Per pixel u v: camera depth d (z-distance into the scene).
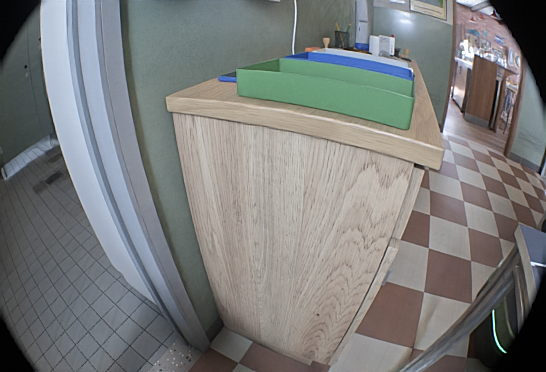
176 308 0.643
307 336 0.660
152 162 0.465
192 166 0.516
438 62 2.155
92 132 0.388
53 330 0.781
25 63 1.788
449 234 1.276
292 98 0.358
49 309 0.869
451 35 1.889
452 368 0.645
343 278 0.471
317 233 0.445
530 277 0.192
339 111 0.332
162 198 0.513
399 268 1.130
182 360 0.803
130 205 0.443
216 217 0.562
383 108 0.298
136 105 0.393
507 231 1.213
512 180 1.733
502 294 0.292
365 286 0.454
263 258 0.556
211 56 0.514
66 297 0.954
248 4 0.553
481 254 1.109
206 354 0.834
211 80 0.521
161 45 0.392
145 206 0.468
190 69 0.476
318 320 0.588
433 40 2.050
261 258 0.559
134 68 0.362
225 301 0.775
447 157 2.050
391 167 0.322
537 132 1.676
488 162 2.010
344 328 0.558
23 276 0.987
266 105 0.364
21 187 1.785
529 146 1.836
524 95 1.622
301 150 0.379
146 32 0.352
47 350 0.680
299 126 0.348
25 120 2.089
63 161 2.152
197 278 0.700
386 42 0.922
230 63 0.578
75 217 1.456
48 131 2.475
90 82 0.326
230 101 0.385
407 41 2.228
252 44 0.628
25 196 1.658
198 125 0.452
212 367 0.790
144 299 1.021
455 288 0.973
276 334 0.741
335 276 0.478
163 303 0.684
